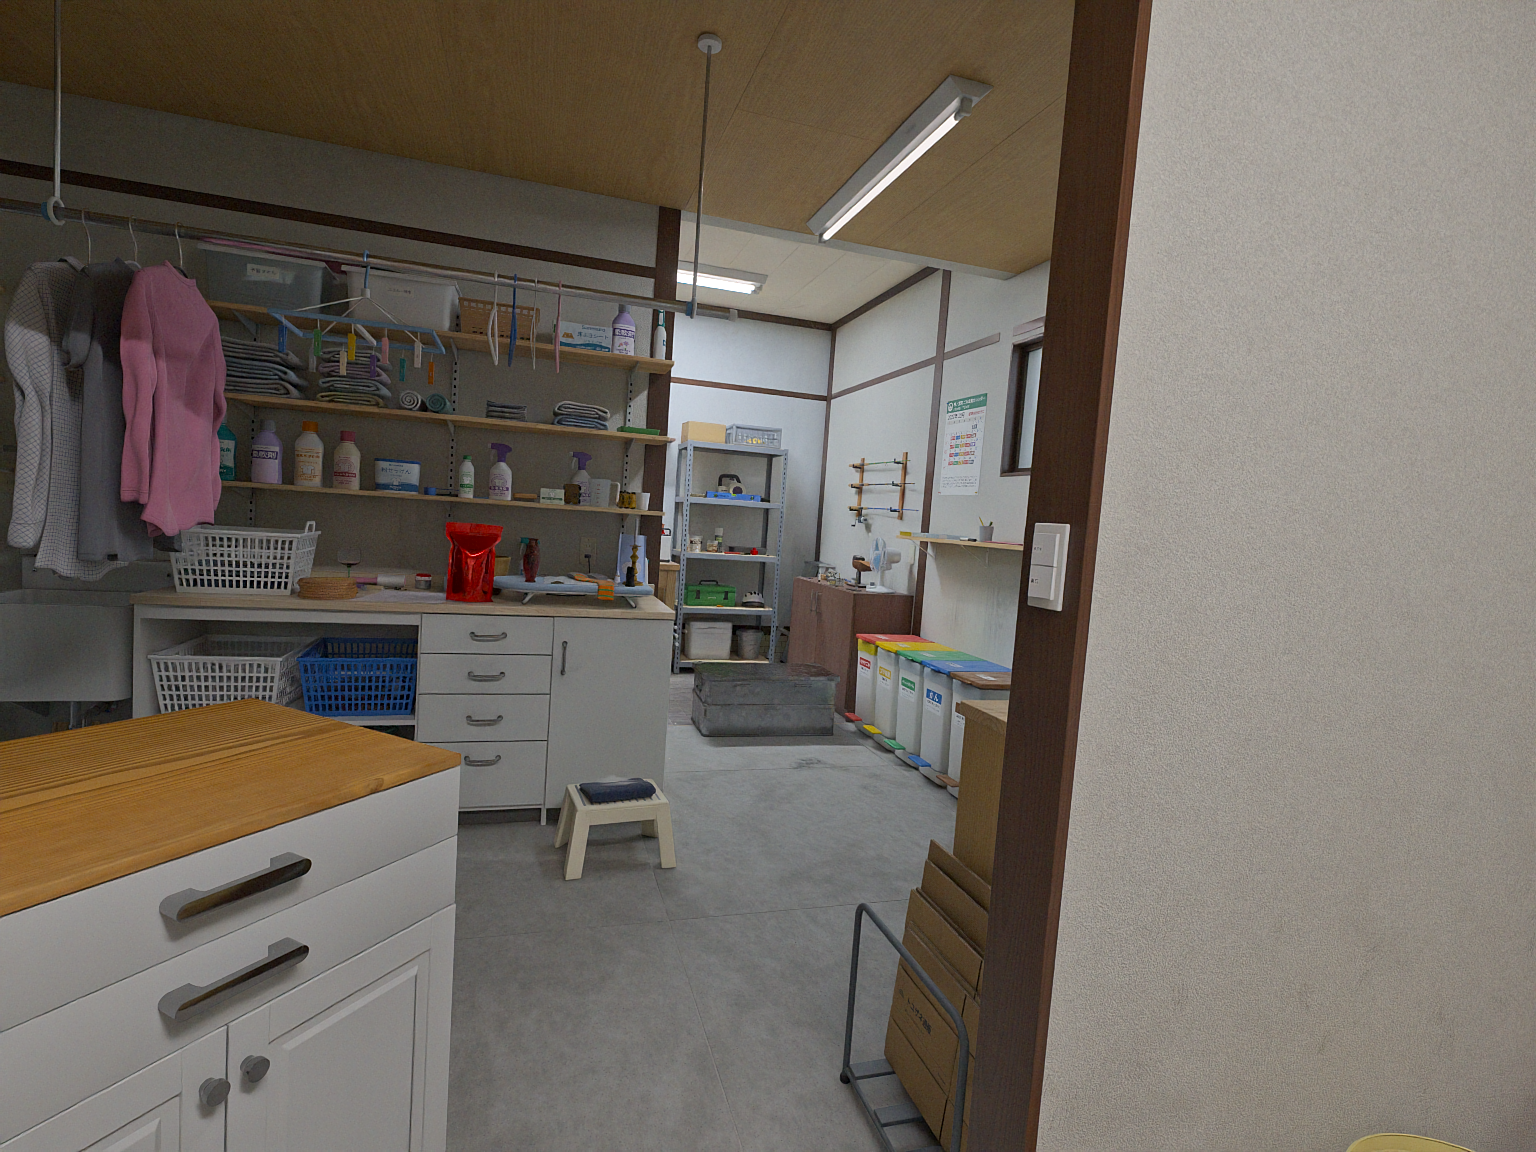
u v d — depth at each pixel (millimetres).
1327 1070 1232
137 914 903
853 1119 1578
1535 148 1185
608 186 3203
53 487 1678
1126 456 1012
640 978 2003
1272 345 1067
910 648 4175
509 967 2010
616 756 2954
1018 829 1103
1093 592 1016
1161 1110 1134
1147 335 1005
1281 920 1172
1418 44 1097
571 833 2535
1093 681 1029
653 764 3000
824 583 5296
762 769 3750
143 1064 924
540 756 2871
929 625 4622
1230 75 1007
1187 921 1116
